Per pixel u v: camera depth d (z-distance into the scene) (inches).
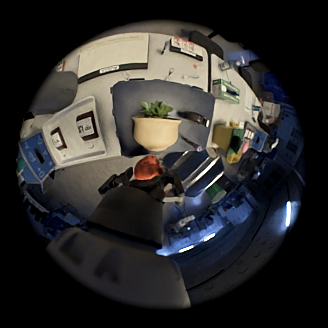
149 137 5.55
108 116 11.18
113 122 12.20
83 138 10.66
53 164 9.36
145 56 5.15
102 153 13.60
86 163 40.55
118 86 5.03
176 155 56.88
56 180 35.04
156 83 5.86
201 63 6.91
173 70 8.21
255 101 12.60
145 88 6.00
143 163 6.75
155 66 7.31
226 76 8.42
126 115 7.37
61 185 40.31
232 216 251.20
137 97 6.45
